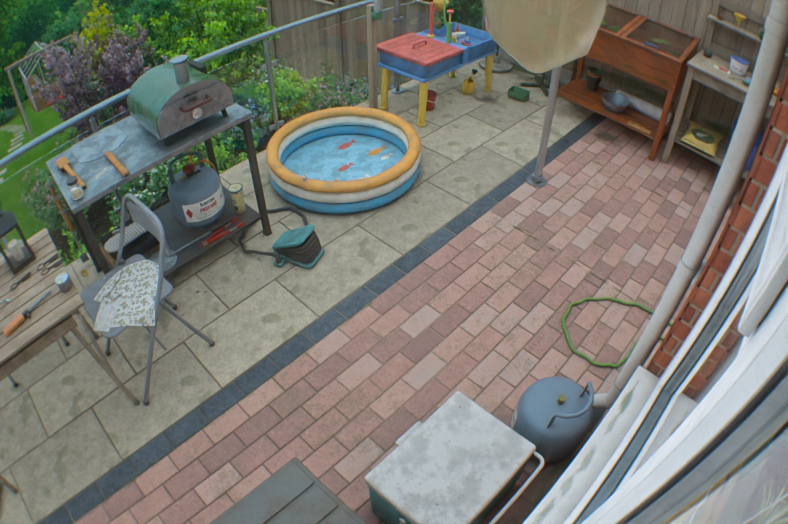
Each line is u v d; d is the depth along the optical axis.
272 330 2.449
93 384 2.161
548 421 1.780
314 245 2.736
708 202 1.237
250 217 2.825
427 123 3.851
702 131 3.395
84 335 2.374
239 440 2.018
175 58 2.048
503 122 3.883
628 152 3.635
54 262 1.761
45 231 1.900
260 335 2.425
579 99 3.858
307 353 2.358
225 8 5.974
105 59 4.737
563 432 1.751
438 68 3.565
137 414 2.067
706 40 3.177
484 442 1.655
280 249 2.758
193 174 2.615
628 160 3.557
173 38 6.110
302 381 2.244
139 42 5.193
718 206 1.204
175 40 6.259
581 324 2.466
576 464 1.331
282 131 3.367
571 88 4.003
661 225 3.021
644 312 2.511
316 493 1.330
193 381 2.219
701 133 3.360
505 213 3.082
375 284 2.670
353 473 1.926
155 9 7.811
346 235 2.938
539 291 2.631
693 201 3.216
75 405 2.063
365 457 1.980
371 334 2.439
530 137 3.731
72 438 1.932
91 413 2.043
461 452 1.630
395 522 1.639
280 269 2.745
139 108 2.171
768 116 2.705
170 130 2.126
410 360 2.337
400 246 2.874
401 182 3.089
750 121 1.013
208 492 1.827
